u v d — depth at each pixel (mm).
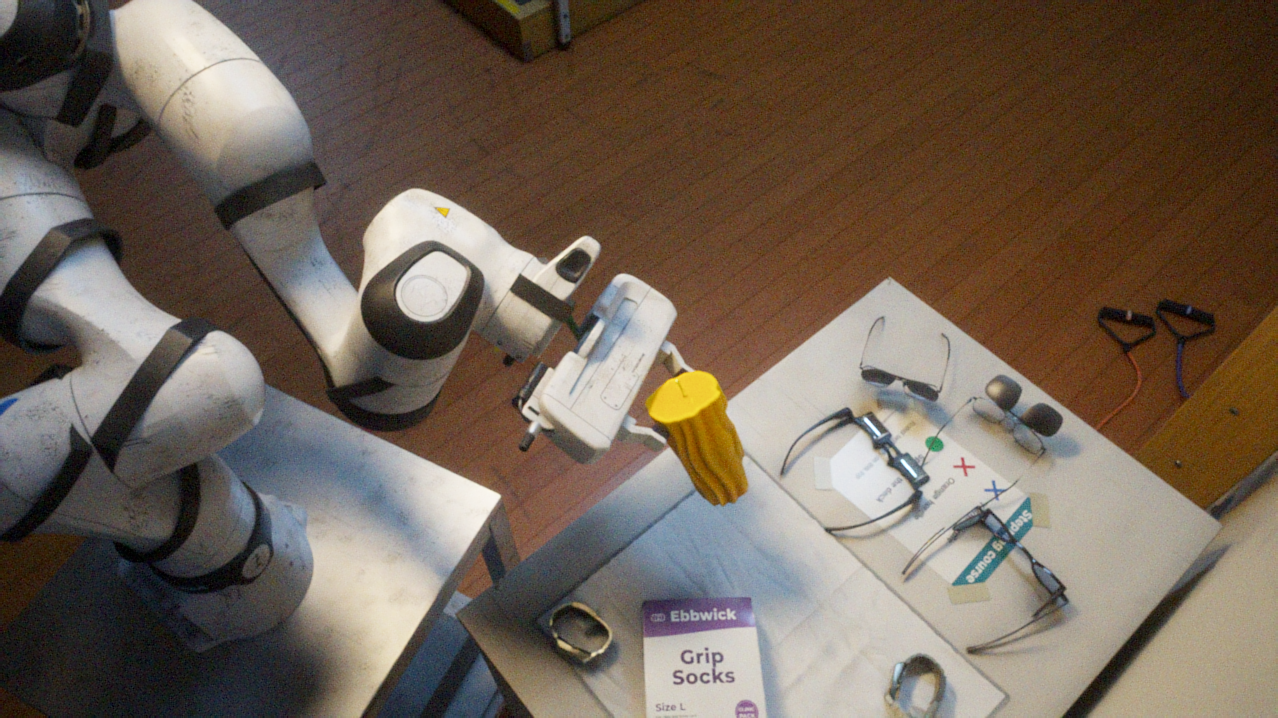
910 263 2236
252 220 775
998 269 2222
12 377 2070
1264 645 590
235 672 961
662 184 2403
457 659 1389
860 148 2474
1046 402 1088
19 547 1831
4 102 738
